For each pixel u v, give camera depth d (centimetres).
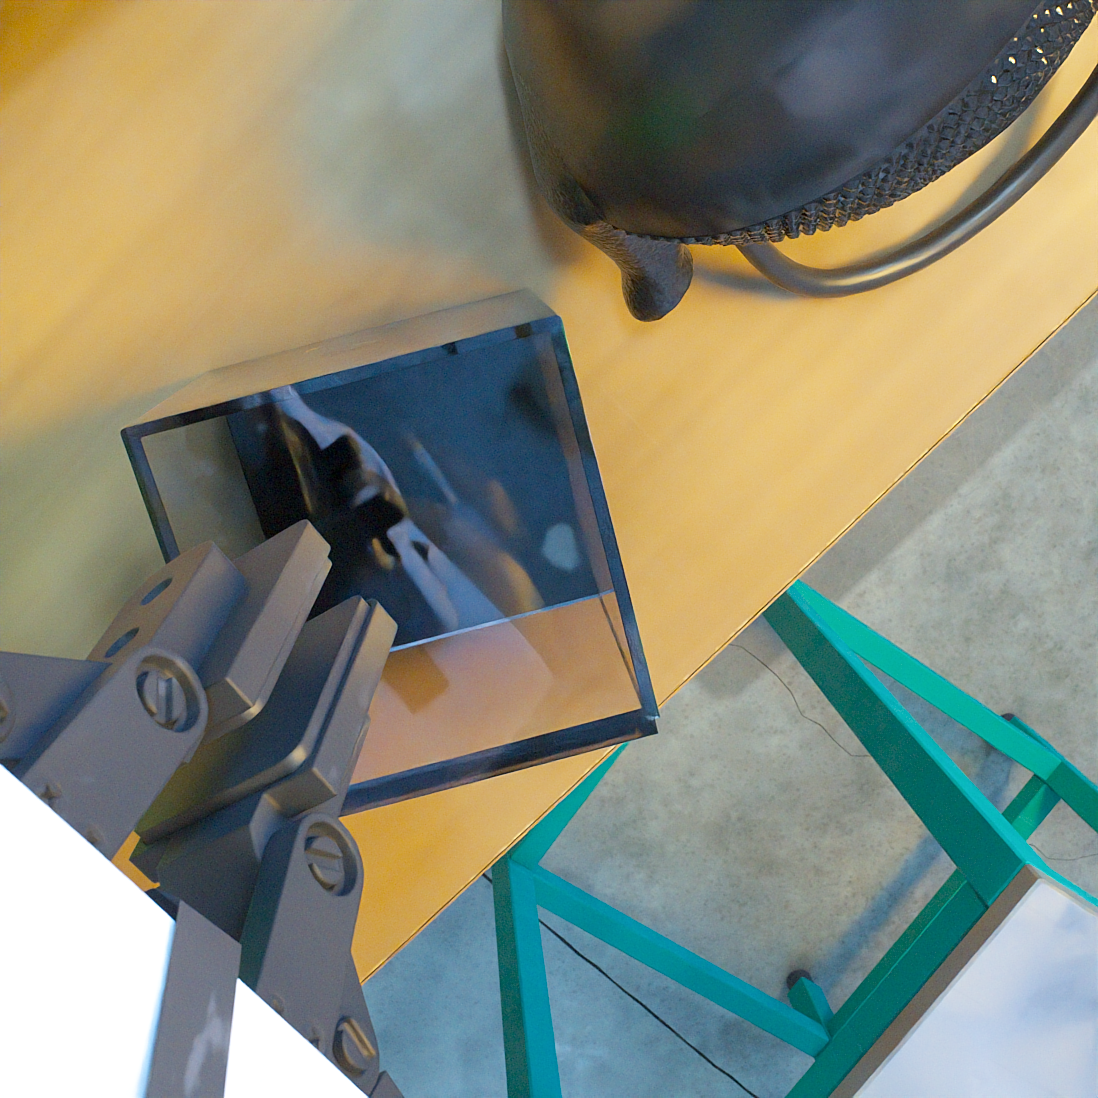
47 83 25.9
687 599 30.4
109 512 28.5
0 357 27.3
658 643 30.6
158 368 27.7
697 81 18.2
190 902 14.9
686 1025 139.7
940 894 124.6
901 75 17.1
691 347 28.7
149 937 10.8
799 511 30.0
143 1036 10.1
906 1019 57.3
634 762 130.4
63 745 12.0
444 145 27.0
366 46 26.4
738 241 20.6
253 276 27.4
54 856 10.4
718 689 129.1
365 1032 14.3
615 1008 138.2
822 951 138.8
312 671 16.8
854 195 18.7
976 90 17.2
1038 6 16.5
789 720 130.8
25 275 26.9
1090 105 26.6
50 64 25.9
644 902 135.0
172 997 10.5
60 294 27.1
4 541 28.4
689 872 134.5
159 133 26.4
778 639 128.2
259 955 13.1
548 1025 94.8
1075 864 139.0
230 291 27.4
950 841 62.0
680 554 30.0
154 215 26.9
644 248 23.9
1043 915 55.5
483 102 26.9
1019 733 118.7
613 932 120.2
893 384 29.4
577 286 28.1
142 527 28.6
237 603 16.3
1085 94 26.6
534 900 112.5
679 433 29.2
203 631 15.6
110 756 12.5
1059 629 131.0
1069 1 17.1
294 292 27.6
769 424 29.4
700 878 134.8
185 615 15.4
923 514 126.1
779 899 136.5
